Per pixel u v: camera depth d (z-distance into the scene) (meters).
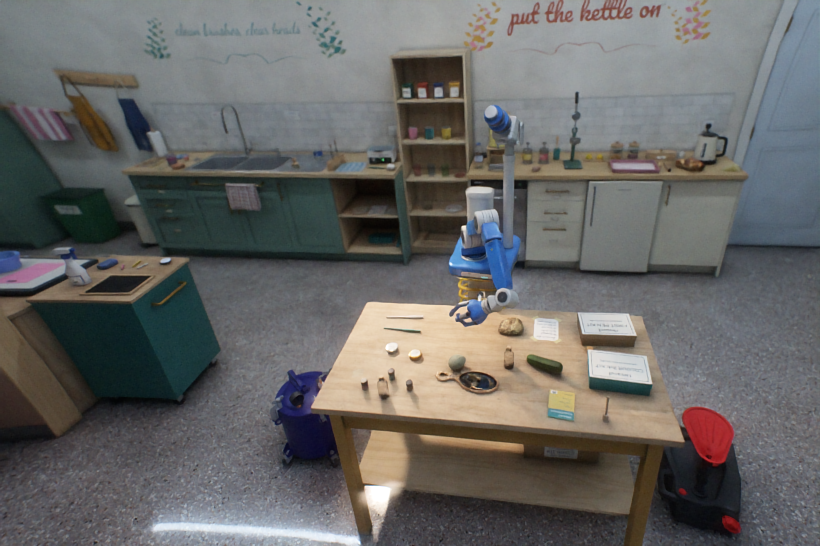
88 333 2.593
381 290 3.863
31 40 4.311
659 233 3.695
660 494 2.073
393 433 2.227
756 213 4.073
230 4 3.870
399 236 4.348
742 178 3.355
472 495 1.938
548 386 1.708
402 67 3.864
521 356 1.854
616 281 3.817
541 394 1.676
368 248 4.290
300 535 2.129
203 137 4.495
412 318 2.108
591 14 3.512
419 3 3.648
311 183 3.940
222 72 4.159
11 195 4.679
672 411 1.586
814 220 4.034
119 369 2.714
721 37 3.471
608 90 3.753
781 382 2.800
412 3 3.656
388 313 2.152
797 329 3.208
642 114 3.797
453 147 4.153
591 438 1.537
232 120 4.362
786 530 2.108
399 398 1.691
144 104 4.428
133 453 2.590
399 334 2.012
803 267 3.878
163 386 2.742
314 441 2.349
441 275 4.026
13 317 2.530
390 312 2.158
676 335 3.198
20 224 4.732
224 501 2.298
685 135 3.829
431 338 1.978
